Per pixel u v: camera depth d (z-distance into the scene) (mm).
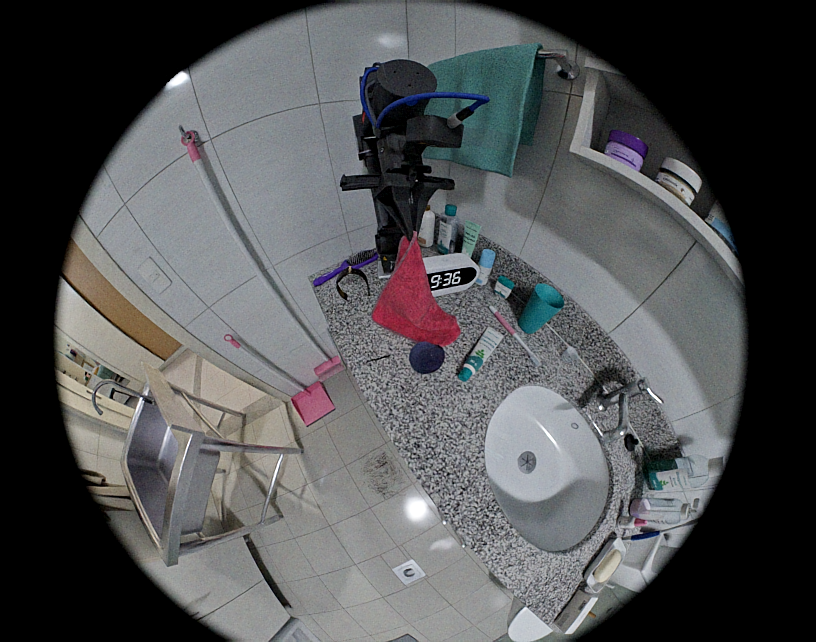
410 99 69
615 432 160
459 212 475
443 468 250
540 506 271
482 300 442
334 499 802
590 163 111
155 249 196
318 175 382
